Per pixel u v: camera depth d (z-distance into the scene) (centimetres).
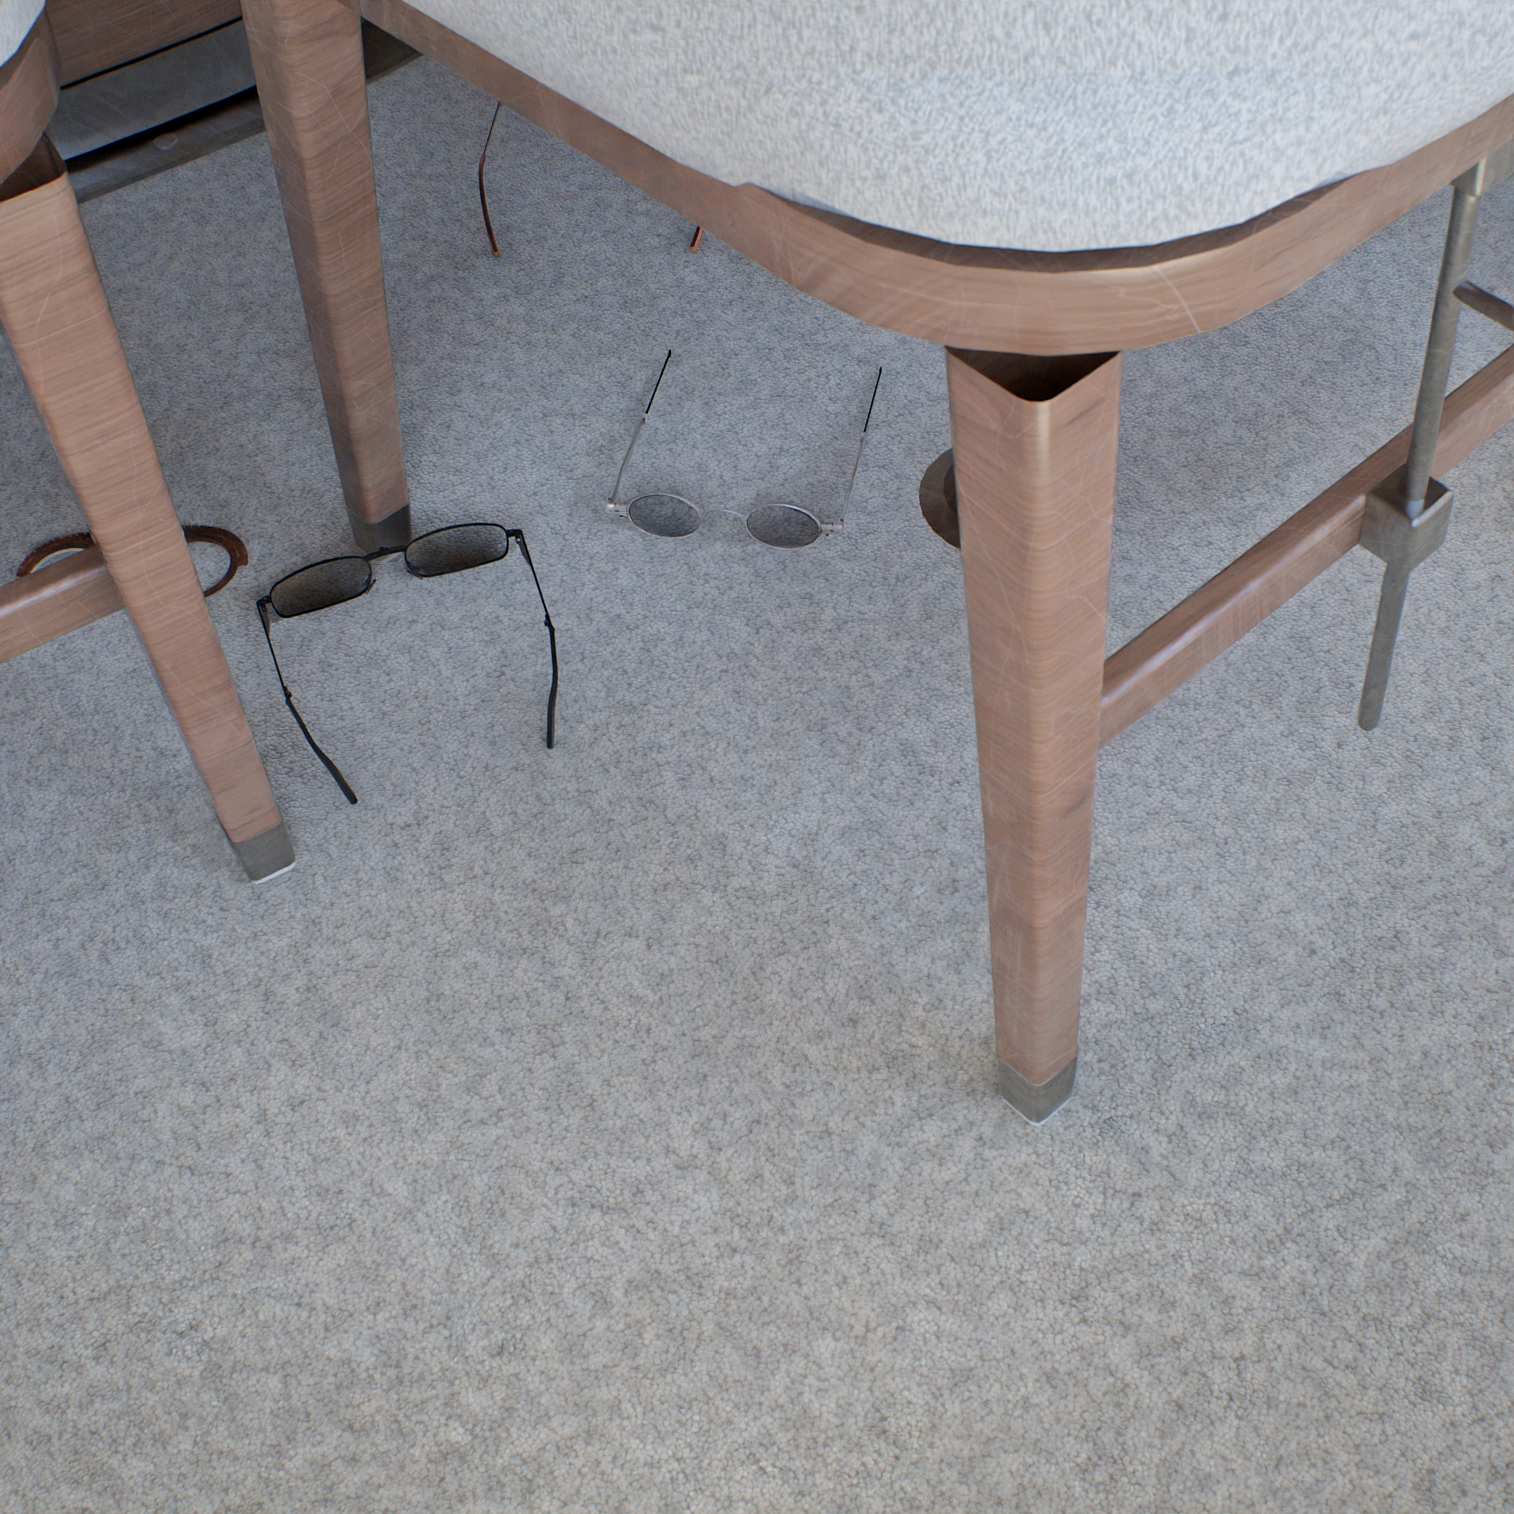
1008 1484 85.4
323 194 99.5
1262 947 100.1
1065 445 70.3
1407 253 129.3
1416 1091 95.1
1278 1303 89.4
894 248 67.1
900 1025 98.7
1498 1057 95.8
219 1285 92.3
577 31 69.9
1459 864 102.3
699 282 130.3
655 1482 86.2
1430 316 125.8
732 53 65.5
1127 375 123.7
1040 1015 89.7
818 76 63.9
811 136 64.8
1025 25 60.4
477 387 125.7
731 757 108.4
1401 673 109.5
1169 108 62.0
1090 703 79.6
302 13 92.3
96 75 147.4
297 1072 98.7
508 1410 88.4
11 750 111.1
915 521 117.5
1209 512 116.9
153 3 136.8
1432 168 71.7
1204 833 104.2
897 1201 93.3
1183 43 61.0
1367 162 68.4
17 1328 91.3
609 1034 99.1
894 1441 86.8
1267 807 104.9
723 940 101.9
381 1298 91.7
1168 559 114.9
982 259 66.6
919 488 118.9
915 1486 85.5
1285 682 109.5
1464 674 109.3
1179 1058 96.8
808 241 69.0
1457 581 113.1
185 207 138.0
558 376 125.9
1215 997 98.6
